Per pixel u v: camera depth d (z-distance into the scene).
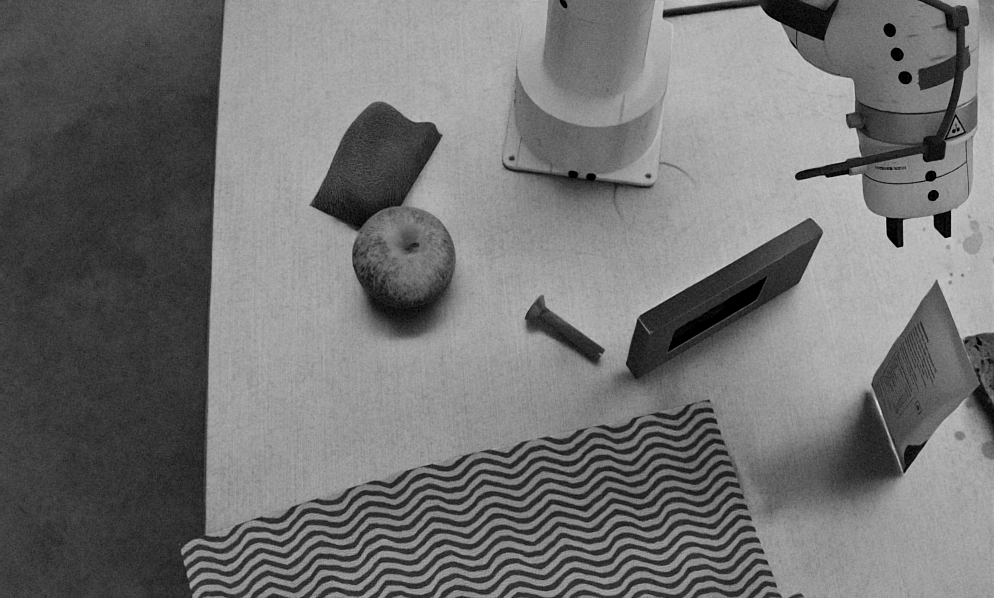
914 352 0.802
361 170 0.987
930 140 0.707
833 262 0.982
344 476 0.897
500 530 0.879
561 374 0.936
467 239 0.988
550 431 0.915
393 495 0.890
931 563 0.869
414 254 0.921
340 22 1.088
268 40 1.078
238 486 0.892
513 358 0.941
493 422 0.918
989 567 0.867
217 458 0.902
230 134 1.032
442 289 0.940
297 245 0.984
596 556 0.871
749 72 1.068
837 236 0.993
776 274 0.917
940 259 0.985
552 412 0.922
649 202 1.006
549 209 1.001
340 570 0.864
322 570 0.863
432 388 0.929
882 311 0.963
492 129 1.036
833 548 0.875
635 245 0.987
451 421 0.918
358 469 0.900
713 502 0.889
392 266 0.915
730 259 0.982
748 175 1.019
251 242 0.985
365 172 0.987
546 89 0.962
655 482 0.896
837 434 0.915
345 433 0.912
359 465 0.901
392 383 0.931
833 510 0.888
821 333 0.953
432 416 0.919
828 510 0.888
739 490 0.894
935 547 0.875
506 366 0.938
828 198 1.010
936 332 0.780
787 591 0.860
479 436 0.913
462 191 1.008
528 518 0.883
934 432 0.916
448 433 0.913
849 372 0.939
